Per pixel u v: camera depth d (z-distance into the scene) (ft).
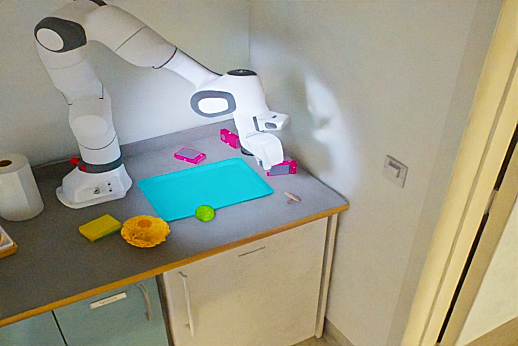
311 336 7.476
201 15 6.078
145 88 6.294
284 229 5.553
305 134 6.256
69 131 6.169
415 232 5.231
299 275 6.441
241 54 6.628
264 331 6.822
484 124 4.308
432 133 4.564
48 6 5.275
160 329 5.732
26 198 5.447
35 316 4.792
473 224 5.233
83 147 5.570
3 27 5.199
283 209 5.723
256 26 6.293
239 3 6.208
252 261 5.858
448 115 4.311
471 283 5.732
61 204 5.808
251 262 5.860
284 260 6.120
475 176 4.715
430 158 4.692
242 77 4.607
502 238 5.251
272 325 6.826
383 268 5.917
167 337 6.391
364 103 5.166
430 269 5.376
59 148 6.237
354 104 5.299
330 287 7.118
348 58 5.122
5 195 5.351
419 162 4.826
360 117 5.295
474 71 3.951
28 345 4.964
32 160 6.169
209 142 6.857
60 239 5.342
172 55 4.748
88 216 5.638
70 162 6.234
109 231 5.369
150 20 5.837
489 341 6.957
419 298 5.654
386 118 4.981
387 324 6.269
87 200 5.817
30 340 4.938
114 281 4.873
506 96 4.161
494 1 3.613
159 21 5.891
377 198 5.544
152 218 5.263
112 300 5.118
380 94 4.930
